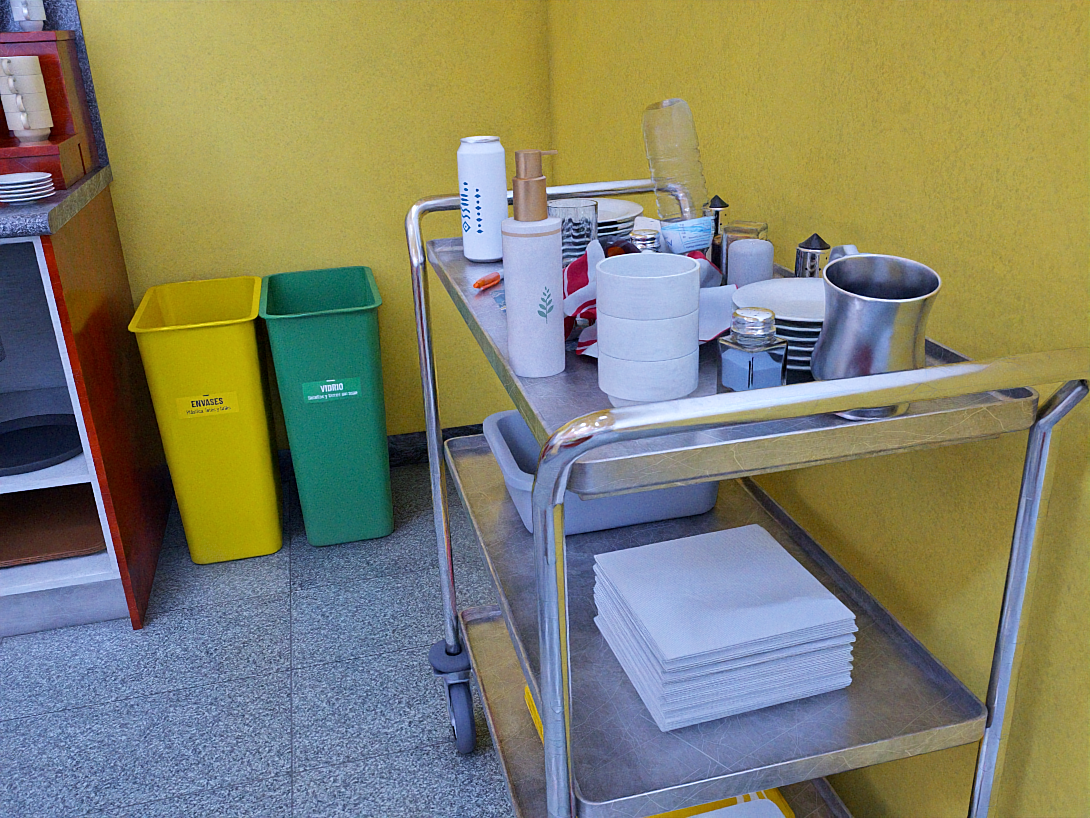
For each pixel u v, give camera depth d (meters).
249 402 2.222
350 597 2.196
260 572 2.310
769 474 1.534
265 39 2.348
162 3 2.268
